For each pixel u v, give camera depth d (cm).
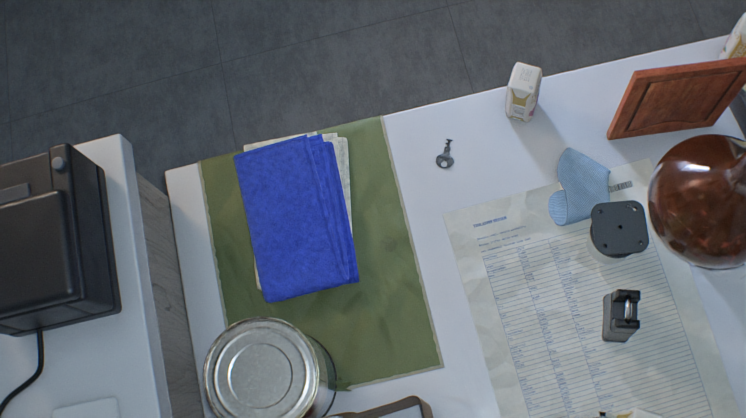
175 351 99.8
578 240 105.3
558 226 106.1
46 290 80.3
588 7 196.2
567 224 104.6
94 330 92.2
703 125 107.1
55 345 92.2
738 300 101.2
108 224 93.9
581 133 109.4
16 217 82.8
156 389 89.9
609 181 107.1
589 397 99.7
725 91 96.6
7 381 91.5
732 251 89.1
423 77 195.1
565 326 102.4
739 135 107.1
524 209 107.2
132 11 208.7
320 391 92.7
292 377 90.8
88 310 87.0
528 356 101.9
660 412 98.3
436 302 104.9
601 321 102.2
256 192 108.2
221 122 197.0
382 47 198.4
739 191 84.5
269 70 199.7
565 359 101.3
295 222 106.4
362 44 199.2
